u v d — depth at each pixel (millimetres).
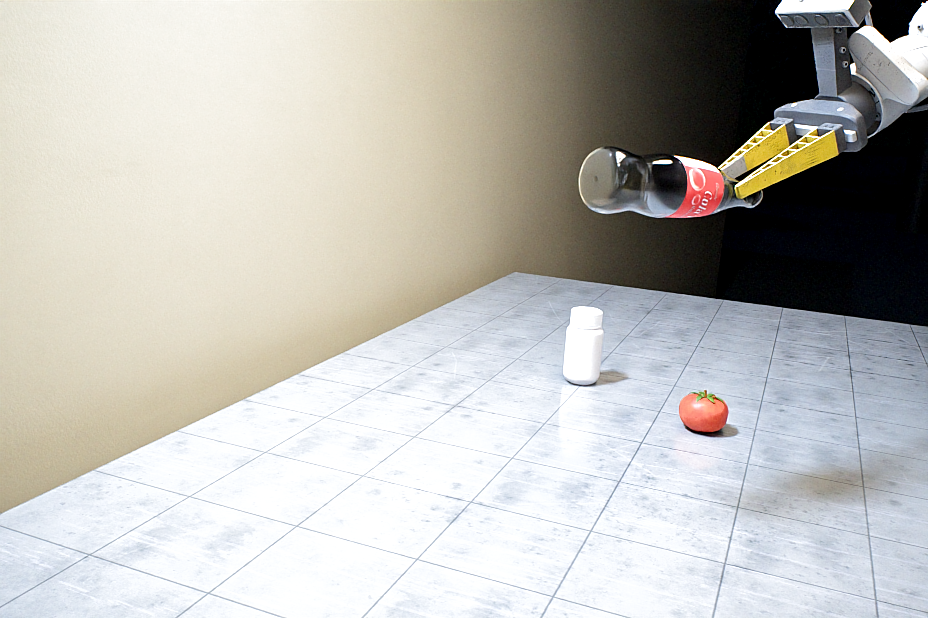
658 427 1027
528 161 2076
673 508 816
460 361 1245
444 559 701
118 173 919
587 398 1116
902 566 733
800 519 809
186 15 975
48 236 850
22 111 803
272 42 1122
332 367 1183
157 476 821
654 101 3234
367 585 657
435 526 755
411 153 1521
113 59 890
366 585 657
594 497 830
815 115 849
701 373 1255
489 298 1666
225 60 1045
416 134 1527
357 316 1432
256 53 1096
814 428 1054
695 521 793
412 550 712
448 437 959
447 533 744
